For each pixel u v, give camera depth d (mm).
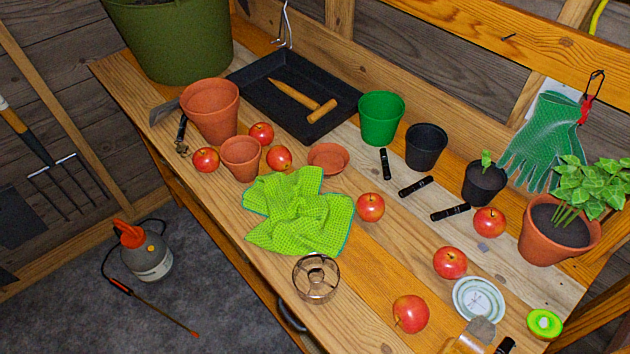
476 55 914
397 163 971
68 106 1445
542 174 776
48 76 1340
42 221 1484
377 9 1077
